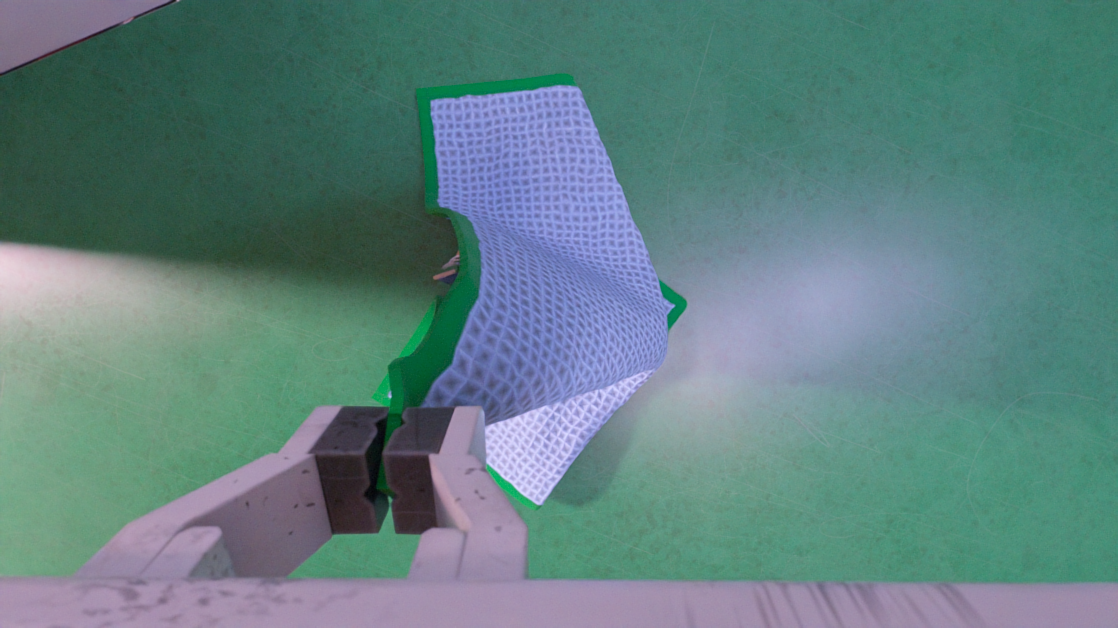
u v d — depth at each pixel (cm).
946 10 29.2
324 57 29.8
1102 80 29.6
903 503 32.8
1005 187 30.4
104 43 29.8
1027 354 31.6
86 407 32.5
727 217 30.7
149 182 30.8
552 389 15.8
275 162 30.6
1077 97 29.7
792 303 31.3
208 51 29.8
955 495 32.7
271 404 32.4
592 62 29.7
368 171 30.6
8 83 30.2
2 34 27.4
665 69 29.7
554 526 33.2
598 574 33.6
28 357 32.2
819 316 31.4
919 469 32.5
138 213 31.0
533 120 29.5
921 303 31.2
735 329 31.5
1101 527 32.9
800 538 33.2
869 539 33.1
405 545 33.5
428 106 29.8
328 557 33.6
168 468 33.0
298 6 29.5
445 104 29.8
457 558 6.0
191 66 29.9
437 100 29.8
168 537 6.3
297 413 32.4
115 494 33.2
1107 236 30.6
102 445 32.8
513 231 28.5
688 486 32.8
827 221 30.7
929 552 33.2
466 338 12.4
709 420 32.2
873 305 31.3
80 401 32.5
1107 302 31.1
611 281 27.4
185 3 29.5
